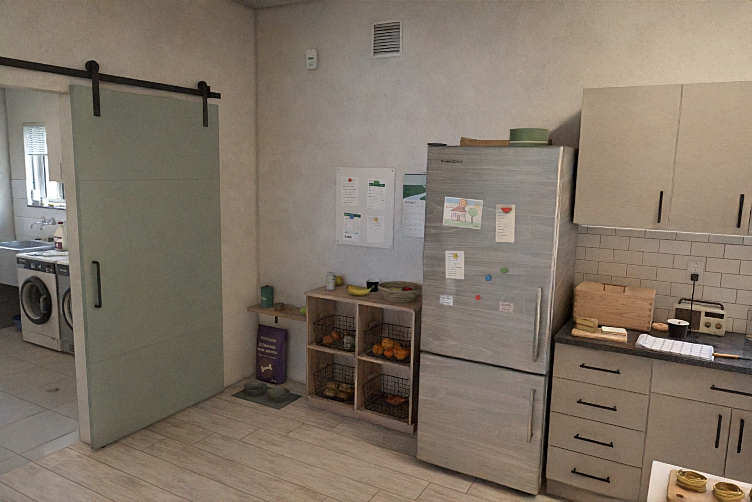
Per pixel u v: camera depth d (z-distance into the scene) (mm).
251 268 4516
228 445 3482
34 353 5061
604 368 2751
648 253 3130
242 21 4175
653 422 2670
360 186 3999
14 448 3394
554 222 2717
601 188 2898
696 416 2575
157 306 3672
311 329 3984
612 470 2792
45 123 5248
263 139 4392
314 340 4030
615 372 2691
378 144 3894
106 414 3414
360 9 3836
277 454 3386
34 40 2900
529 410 2830
